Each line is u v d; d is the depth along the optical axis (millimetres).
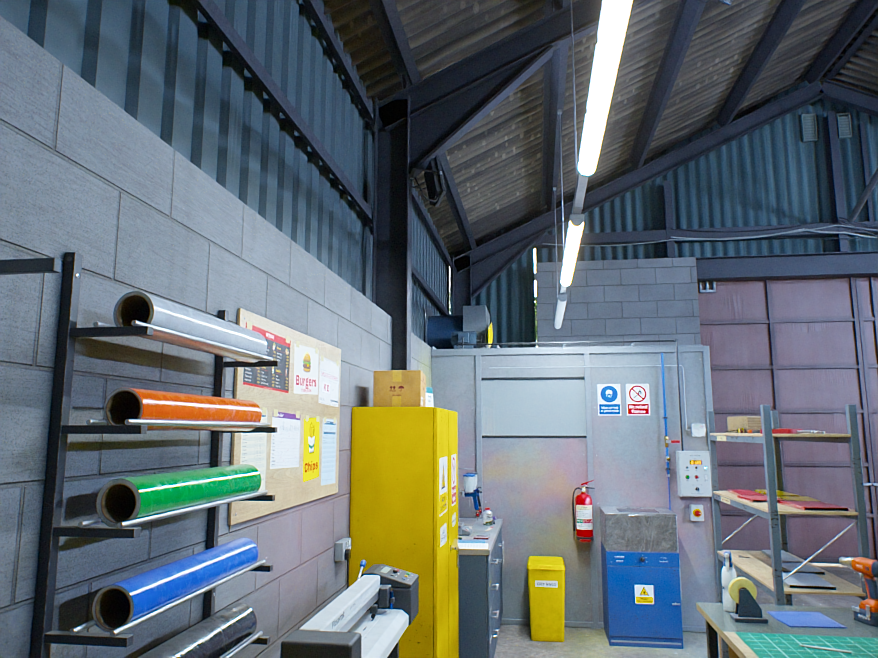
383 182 4812
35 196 1341
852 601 6654
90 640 1285
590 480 5937
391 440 3522
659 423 5942
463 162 6943
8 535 1253
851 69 8793
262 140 3092
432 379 6300
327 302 3208
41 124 1362
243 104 2906
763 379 8861
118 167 1612
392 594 2804
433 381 6296
